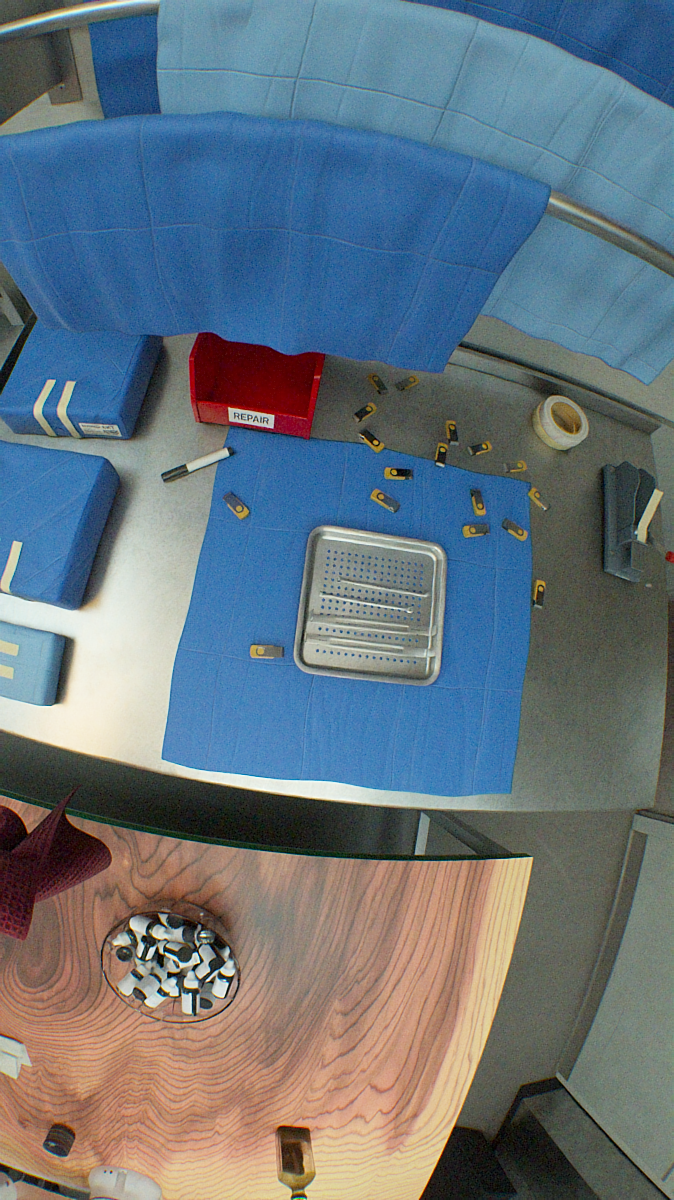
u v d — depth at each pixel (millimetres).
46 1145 446
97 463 683
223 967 622
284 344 526
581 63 180
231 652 742
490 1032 1377
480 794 733
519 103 236
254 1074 636
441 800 726
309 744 725
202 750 705
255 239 377
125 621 734
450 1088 653
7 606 715
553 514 859
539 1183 747
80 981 649
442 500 836
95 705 701
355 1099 634
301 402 839
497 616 801
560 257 410
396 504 812
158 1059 622
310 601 771
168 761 695
